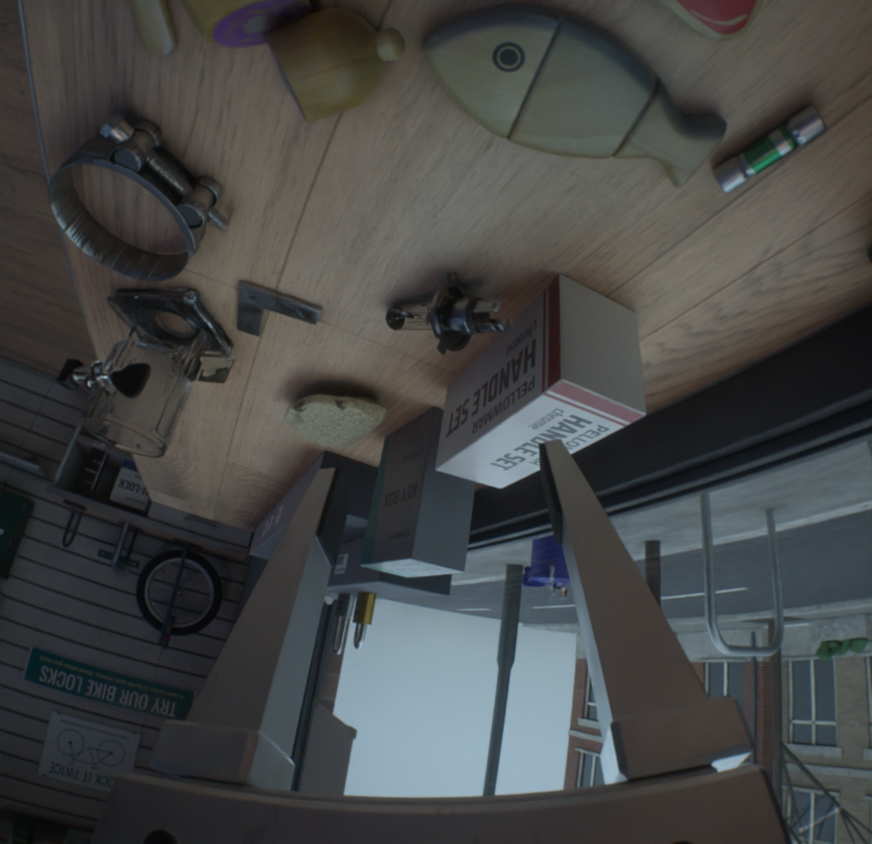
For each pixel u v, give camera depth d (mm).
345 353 376
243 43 154
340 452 572
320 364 397
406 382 402
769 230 206
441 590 570
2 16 602
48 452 2000
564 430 276
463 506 410
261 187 239
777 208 193
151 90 187
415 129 199
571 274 265
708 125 160
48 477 1962
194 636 2028
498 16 139
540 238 245
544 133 176
